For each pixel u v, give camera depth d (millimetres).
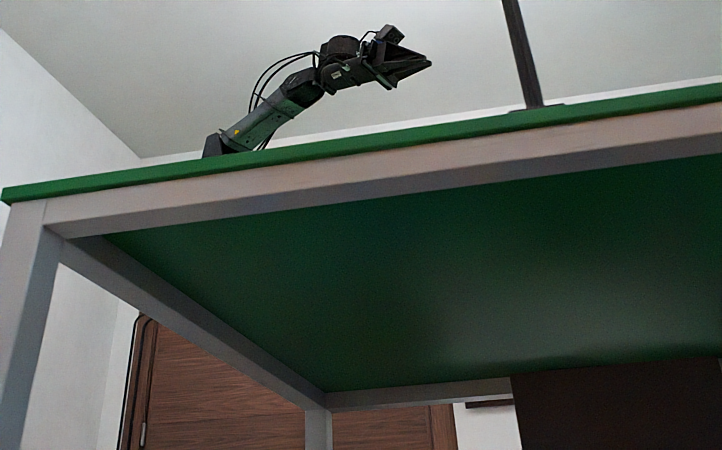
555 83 3296
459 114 3463
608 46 3088
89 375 2966
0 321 896
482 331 1531
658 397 1099
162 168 964
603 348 1659
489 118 894
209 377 2983
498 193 1023
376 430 2724
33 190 992
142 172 968
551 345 1628
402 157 903
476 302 1385
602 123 867
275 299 1340
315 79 1558
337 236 1124
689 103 852
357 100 3360
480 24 2948
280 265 1211
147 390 3003
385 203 1038
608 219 1103
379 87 3282
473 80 3259
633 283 1327
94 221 965
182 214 956
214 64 3110
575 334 1567
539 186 1009
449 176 893
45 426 2659
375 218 1076
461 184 911
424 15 2893
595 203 1057
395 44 1479
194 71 3146
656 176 995
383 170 898
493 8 2871
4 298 914
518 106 3417
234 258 1181
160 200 948
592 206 1065
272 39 2986
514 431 2618
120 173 975
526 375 1159
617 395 1113
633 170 980
